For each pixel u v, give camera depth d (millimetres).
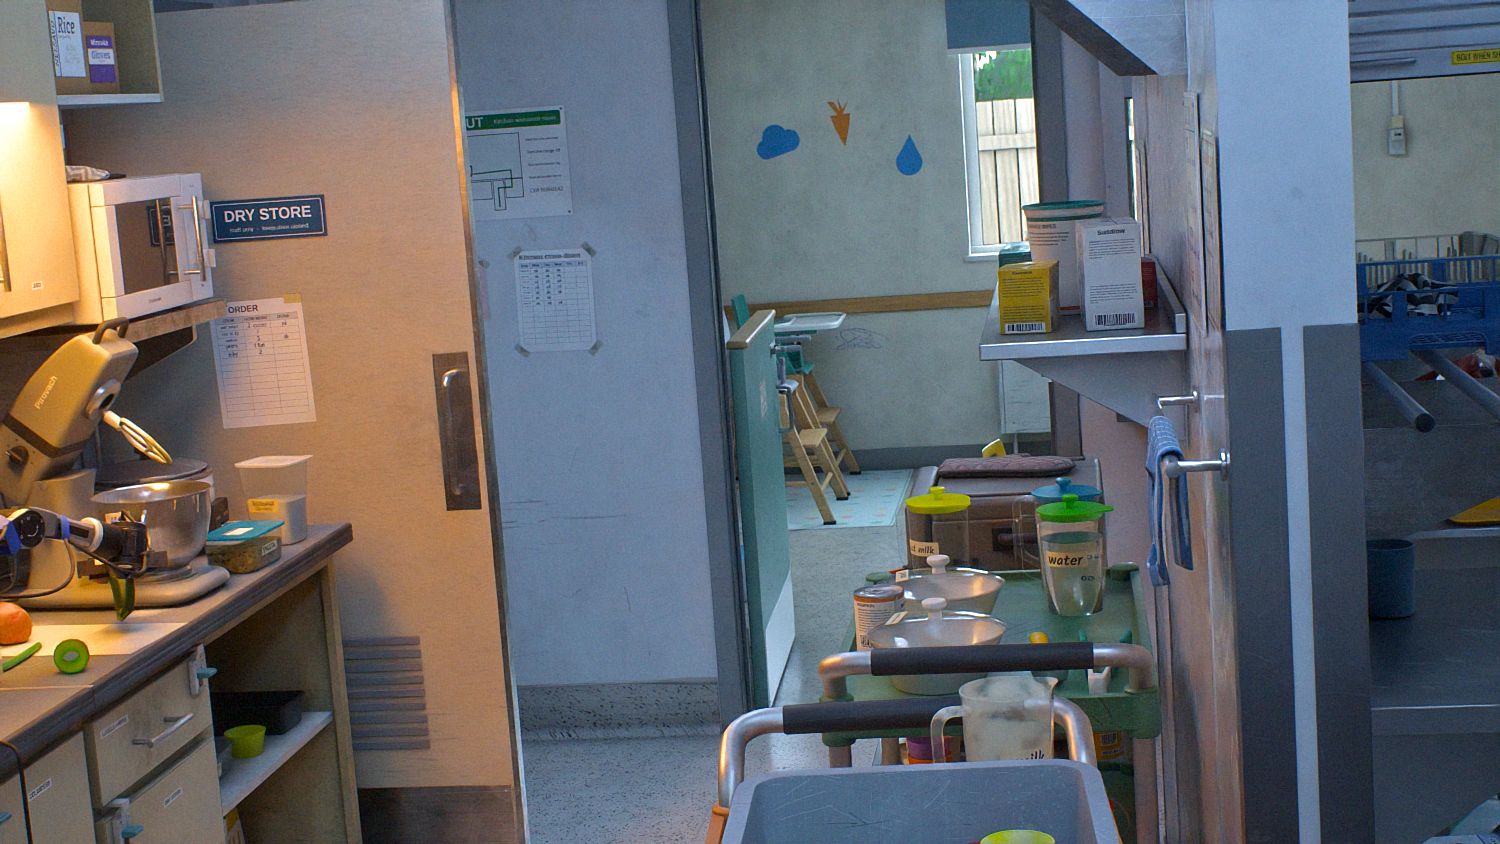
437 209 4671
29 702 3332
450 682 4834
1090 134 5680
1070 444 5801
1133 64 3212
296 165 4700
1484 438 2865
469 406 4727
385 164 4672
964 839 2316
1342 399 2038
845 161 9889
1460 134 9497
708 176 5902
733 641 6016
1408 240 9597
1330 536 2059
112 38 4468
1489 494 2875
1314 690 2085
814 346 10041
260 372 4783
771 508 6538
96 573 3695
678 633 6047
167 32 4694
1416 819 2219
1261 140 2013
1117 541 5836
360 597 4833
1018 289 2809
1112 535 5835
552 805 5538
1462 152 9508
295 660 4697
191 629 3789
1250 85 2007
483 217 5938
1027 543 3996
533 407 6005
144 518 3885
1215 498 2339
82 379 3935
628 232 5892
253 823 4771
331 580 4648
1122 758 3767
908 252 9913
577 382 5976
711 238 5902
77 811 3393
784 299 10027
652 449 5976
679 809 5434
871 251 9936
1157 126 3280
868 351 10010
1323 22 1989
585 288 5930
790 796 2331
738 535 6045
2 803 3161
